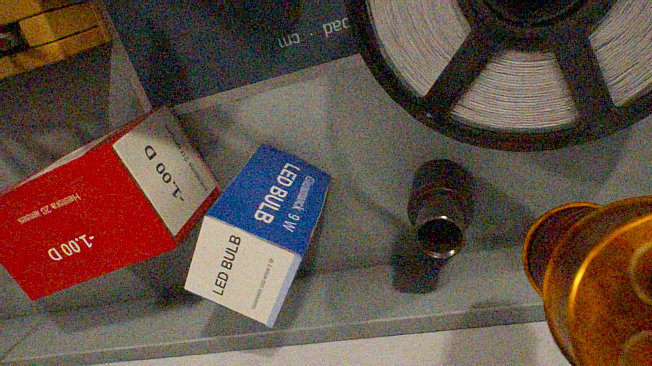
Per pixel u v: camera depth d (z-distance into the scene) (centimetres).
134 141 36.2
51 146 45.8
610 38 27.0
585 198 37.6
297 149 40.8
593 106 28.5
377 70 30.0
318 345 40.0
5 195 38.0
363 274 43.5
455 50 29.0
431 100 30.2
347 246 43.9
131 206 36.0
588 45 27.0
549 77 28.5
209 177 42.7
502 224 39.9
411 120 37.7
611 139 35.3
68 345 48.5
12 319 57.2
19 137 46.1
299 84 38.3
